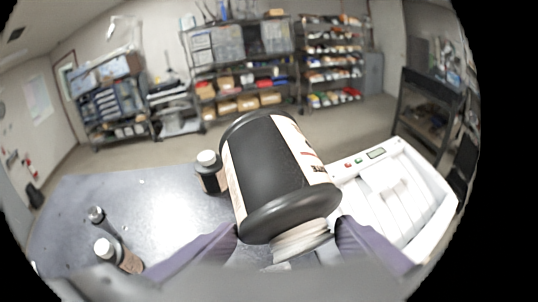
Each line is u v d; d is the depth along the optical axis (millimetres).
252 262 303
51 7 831
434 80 795
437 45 1426
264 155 129
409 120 1345
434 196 169
